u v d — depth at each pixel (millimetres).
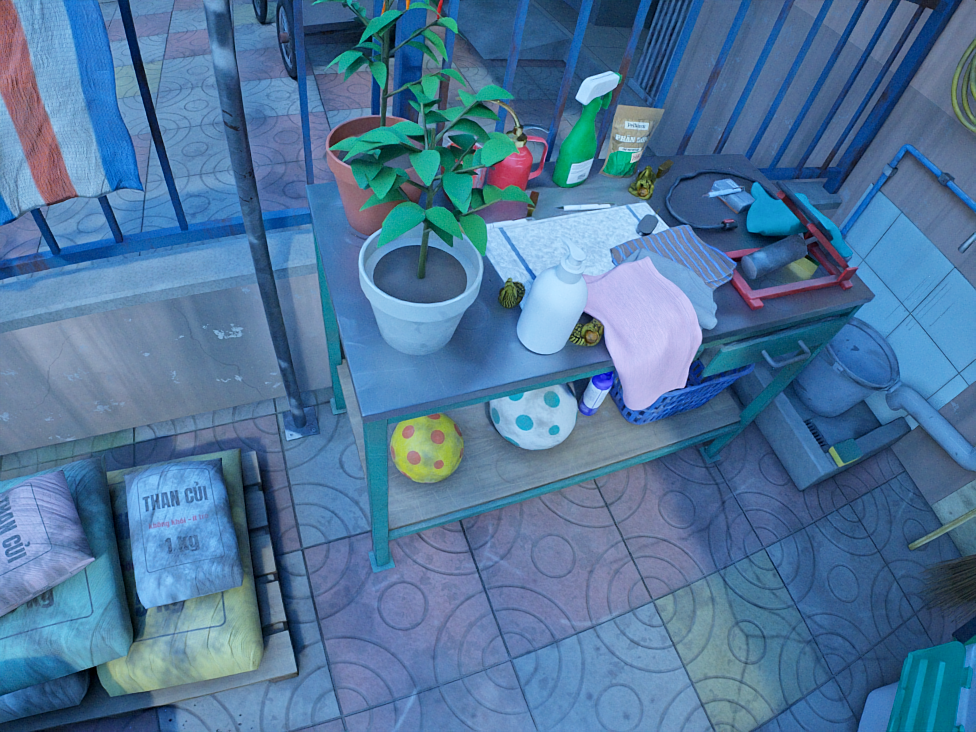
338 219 908
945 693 926
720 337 898
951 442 1455
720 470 1594
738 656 1261
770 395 1334
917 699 985
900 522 1568
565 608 1287
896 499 1621
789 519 1524
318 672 1113
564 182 1048
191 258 1121
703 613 1321
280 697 1067
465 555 1332
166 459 1345
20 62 546
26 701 793
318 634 1163
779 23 1121
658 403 1258
